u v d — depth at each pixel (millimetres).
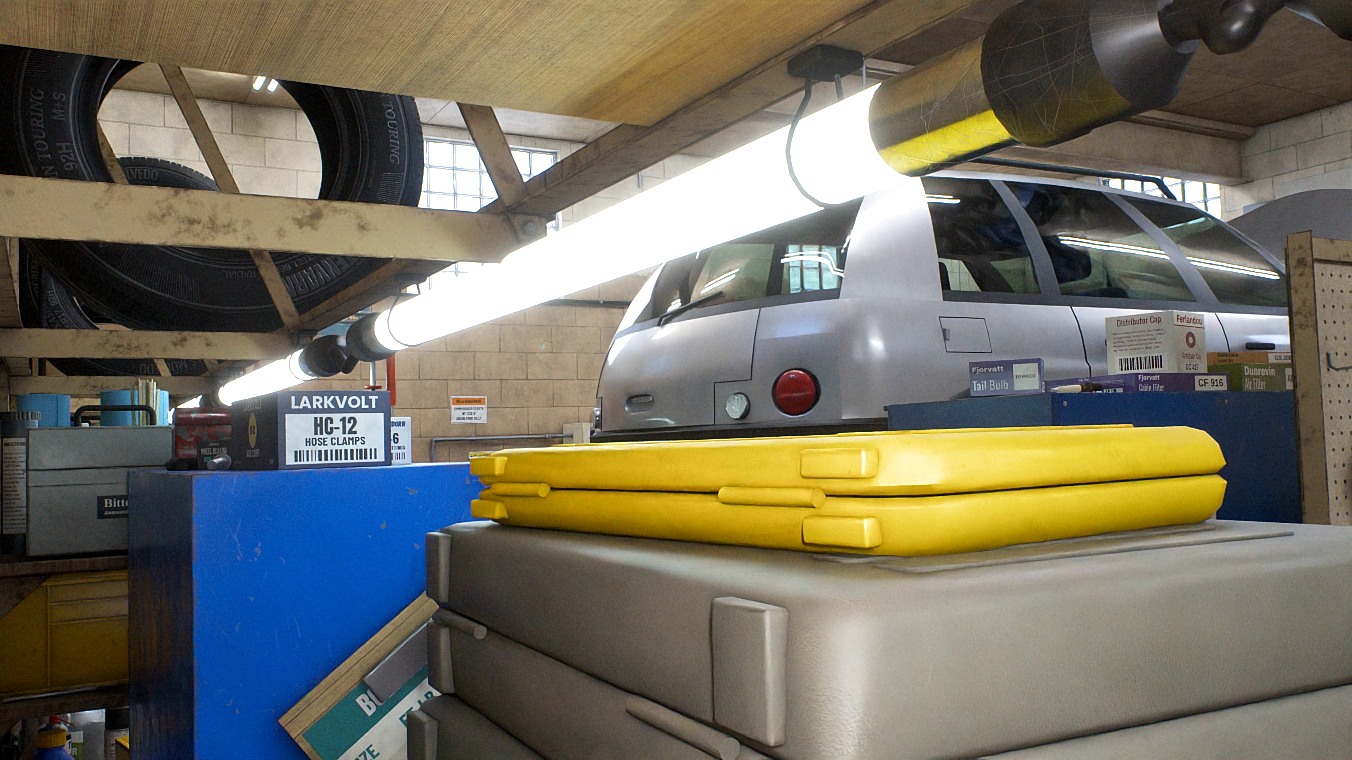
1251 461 1808
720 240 647
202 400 2597
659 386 3613
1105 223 4571
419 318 1098
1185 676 336
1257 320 4065
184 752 1000
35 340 1557
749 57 574
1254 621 353
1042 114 418
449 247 883
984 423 1705
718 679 321
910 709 291
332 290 2155
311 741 966
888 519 366
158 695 1235
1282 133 8594
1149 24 380
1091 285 10170
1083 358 3553
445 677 602
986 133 448
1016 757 308
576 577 439
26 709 1636
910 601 298
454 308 1008
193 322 2032
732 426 3336
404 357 7800
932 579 319
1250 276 5323
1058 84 403
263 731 962
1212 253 5702
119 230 768
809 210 571
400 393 7770
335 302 1607
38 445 1676
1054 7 402
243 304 2066
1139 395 1684
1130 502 429
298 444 1057
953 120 453
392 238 861
